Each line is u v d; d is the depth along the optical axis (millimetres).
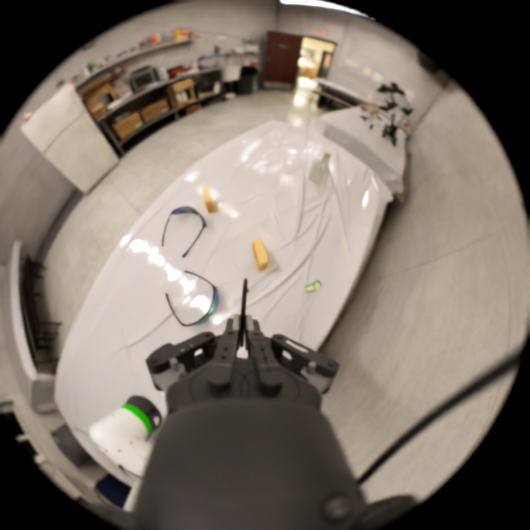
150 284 466
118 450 138
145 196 1410
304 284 476
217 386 63
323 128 800
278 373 72
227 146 604
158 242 497
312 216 532
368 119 917
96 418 312
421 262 585
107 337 416
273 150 614
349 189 577
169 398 57
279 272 483
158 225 512
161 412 368
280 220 522
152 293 459
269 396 65
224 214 524
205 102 2070
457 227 328
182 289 465
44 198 941
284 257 494
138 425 255
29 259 807
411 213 888
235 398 63
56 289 1137
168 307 451
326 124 756
